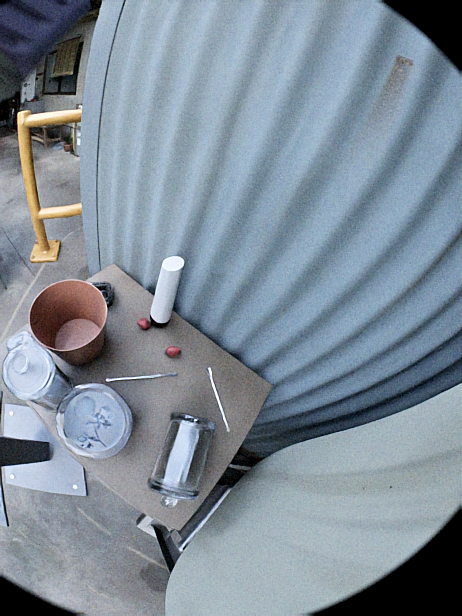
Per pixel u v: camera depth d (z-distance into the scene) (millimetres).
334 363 342
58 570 276
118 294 491
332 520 128
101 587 276
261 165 239
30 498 527
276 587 71
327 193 220
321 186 218
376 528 70
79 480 687
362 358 287
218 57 177
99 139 352
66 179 2222
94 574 333
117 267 539
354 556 56
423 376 217
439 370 189
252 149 230
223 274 394
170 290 369
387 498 94
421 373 222
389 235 183
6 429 699
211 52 171
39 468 649
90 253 624
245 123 225
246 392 419
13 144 2845
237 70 171
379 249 200
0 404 326
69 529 492
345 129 158
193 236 374
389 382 283
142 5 138
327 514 143
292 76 147
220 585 114
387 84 95
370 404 316
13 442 455
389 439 162
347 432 252
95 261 632
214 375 428
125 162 365
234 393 412
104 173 413
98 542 490
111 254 558
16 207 1713
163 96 247
